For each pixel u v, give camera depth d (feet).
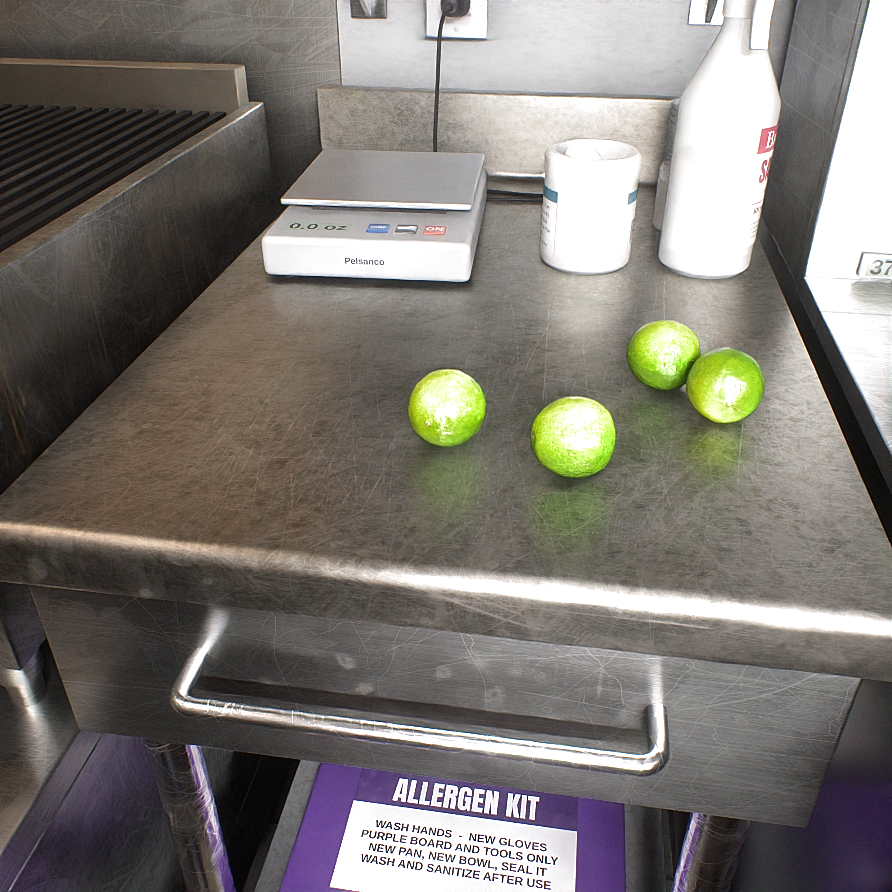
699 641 1.479
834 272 2.622
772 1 2.183
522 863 2.978
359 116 3.468
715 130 2.379
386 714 1.776
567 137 3.388
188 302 2.786
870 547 1.558
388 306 2.450
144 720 1.914
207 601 1.613
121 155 2.660
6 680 2.258
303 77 3.553
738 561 1.525
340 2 3.378
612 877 2.937
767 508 1.655
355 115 3.468
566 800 3.183
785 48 3.228
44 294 2.023
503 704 1.705
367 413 1.953
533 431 1.698
